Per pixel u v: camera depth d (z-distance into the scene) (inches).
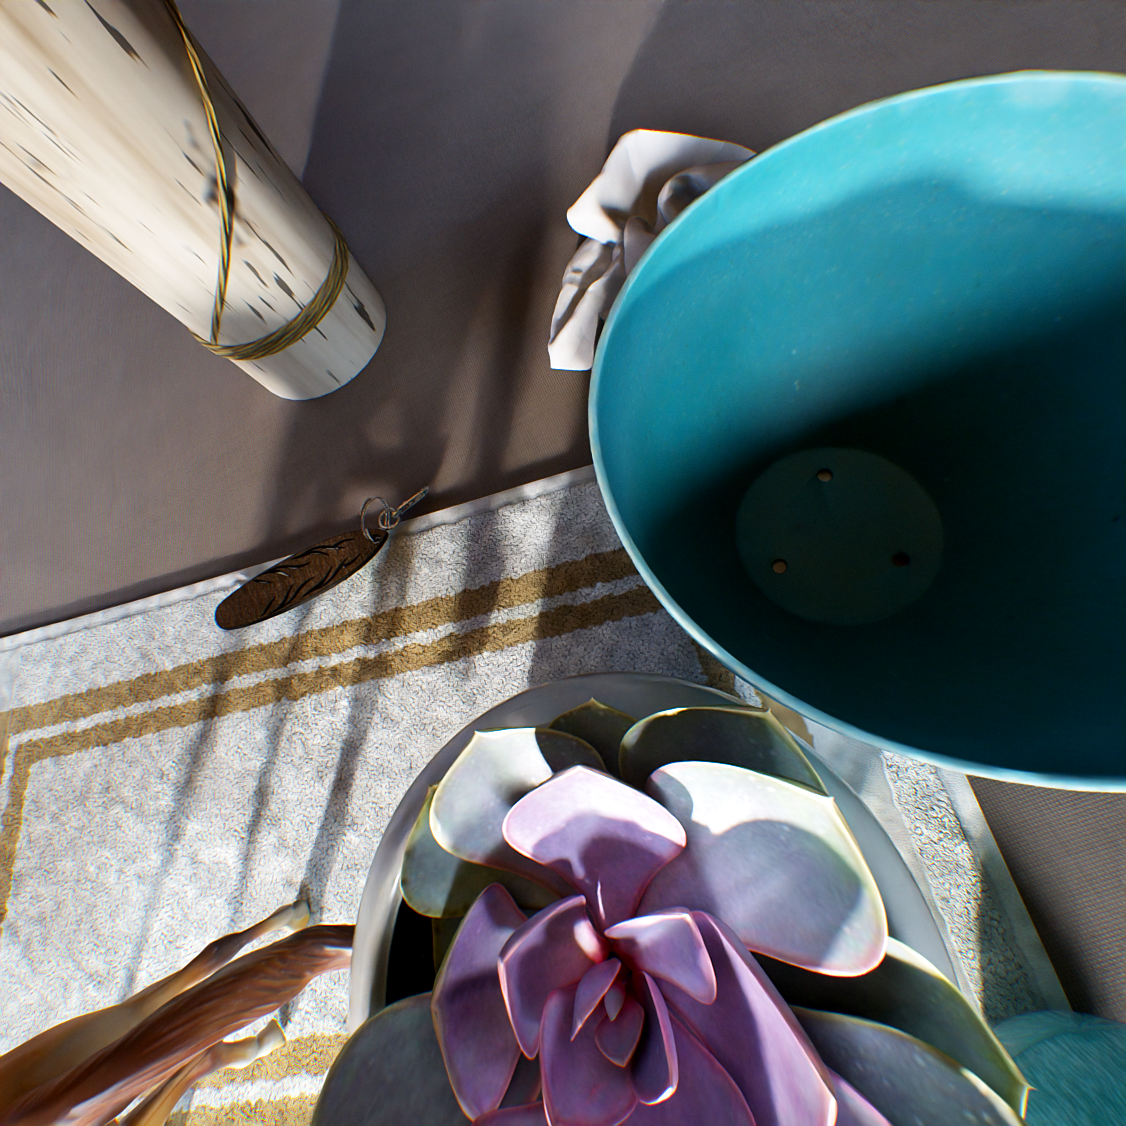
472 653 9.81
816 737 8.06
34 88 6.76
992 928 6.92
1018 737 4.73
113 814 10.59
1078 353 6.53
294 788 9.83
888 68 11.87
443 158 14.68
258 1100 8.37
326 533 11.66
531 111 14.39
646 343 6.52
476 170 14.20
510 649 9.66
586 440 10.80
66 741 11.42
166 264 9.06
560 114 14.07
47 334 16.62
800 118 12.05
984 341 7.21
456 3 16.80
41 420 15.36
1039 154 5.63
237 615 10.29
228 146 8.58
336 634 10.63
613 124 13.47
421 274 13.47
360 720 9.94
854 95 11.88
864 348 8.00
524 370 11.72
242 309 10.18
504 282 12.69
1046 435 7.06
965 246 6.60
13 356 16.67
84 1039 5.83
